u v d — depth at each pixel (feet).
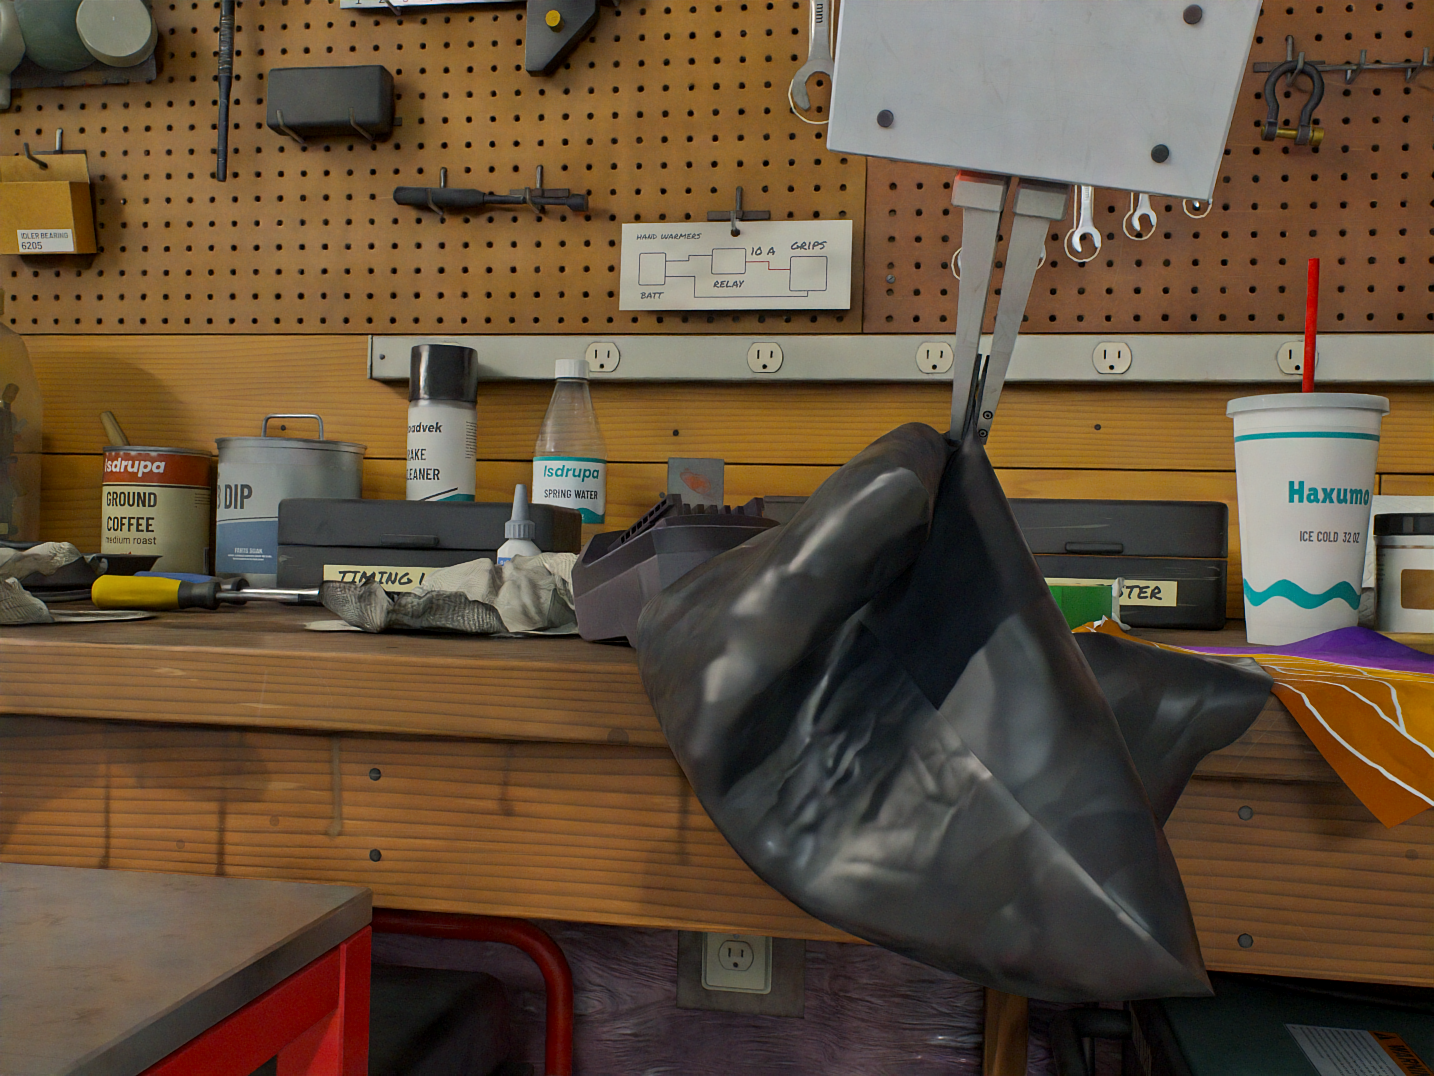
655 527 2.260
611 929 4.536
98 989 1.502
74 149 4.809
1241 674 1.925
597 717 2.063
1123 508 3.510
